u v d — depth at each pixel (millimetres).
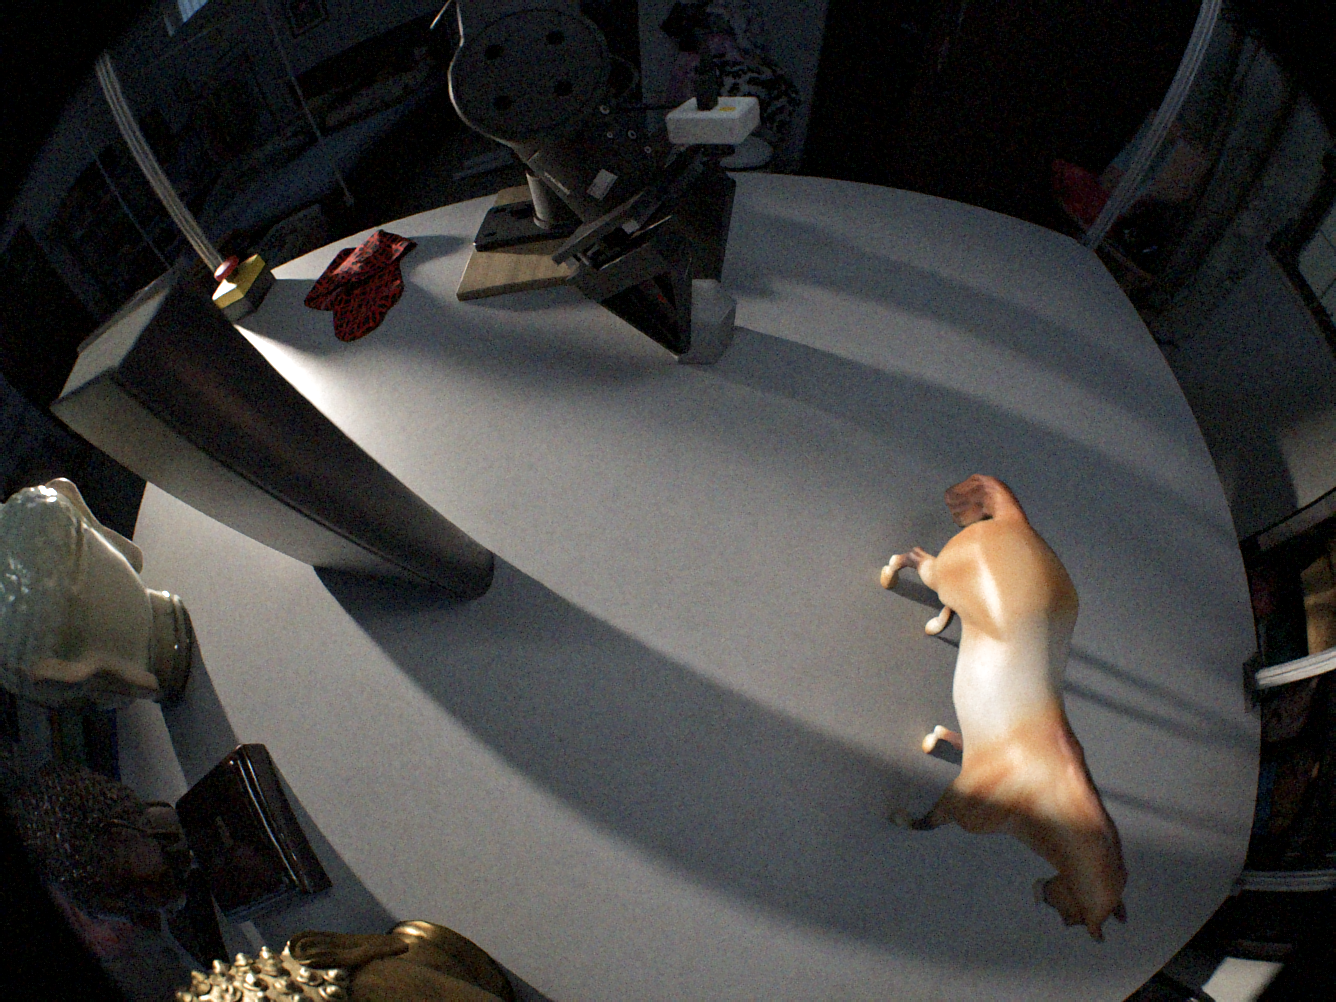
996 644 140
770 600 260
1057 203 784
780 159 1662
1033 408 318
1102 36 317
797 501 283
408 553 179
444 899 184
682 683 242
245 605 247
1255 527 544
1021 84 585
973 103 688
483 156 1778
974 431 306
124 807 65
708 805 216
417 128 1742
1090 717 223
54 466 904
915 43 856
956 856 196
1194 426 328
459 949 162
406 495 174
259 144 1769
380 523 156
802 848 205
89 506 1114
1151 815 181
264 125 1631
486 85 103
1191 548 269
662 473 289
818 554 270
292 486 109
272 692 224
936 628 239
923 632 251
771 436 300
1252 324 455
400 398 314
